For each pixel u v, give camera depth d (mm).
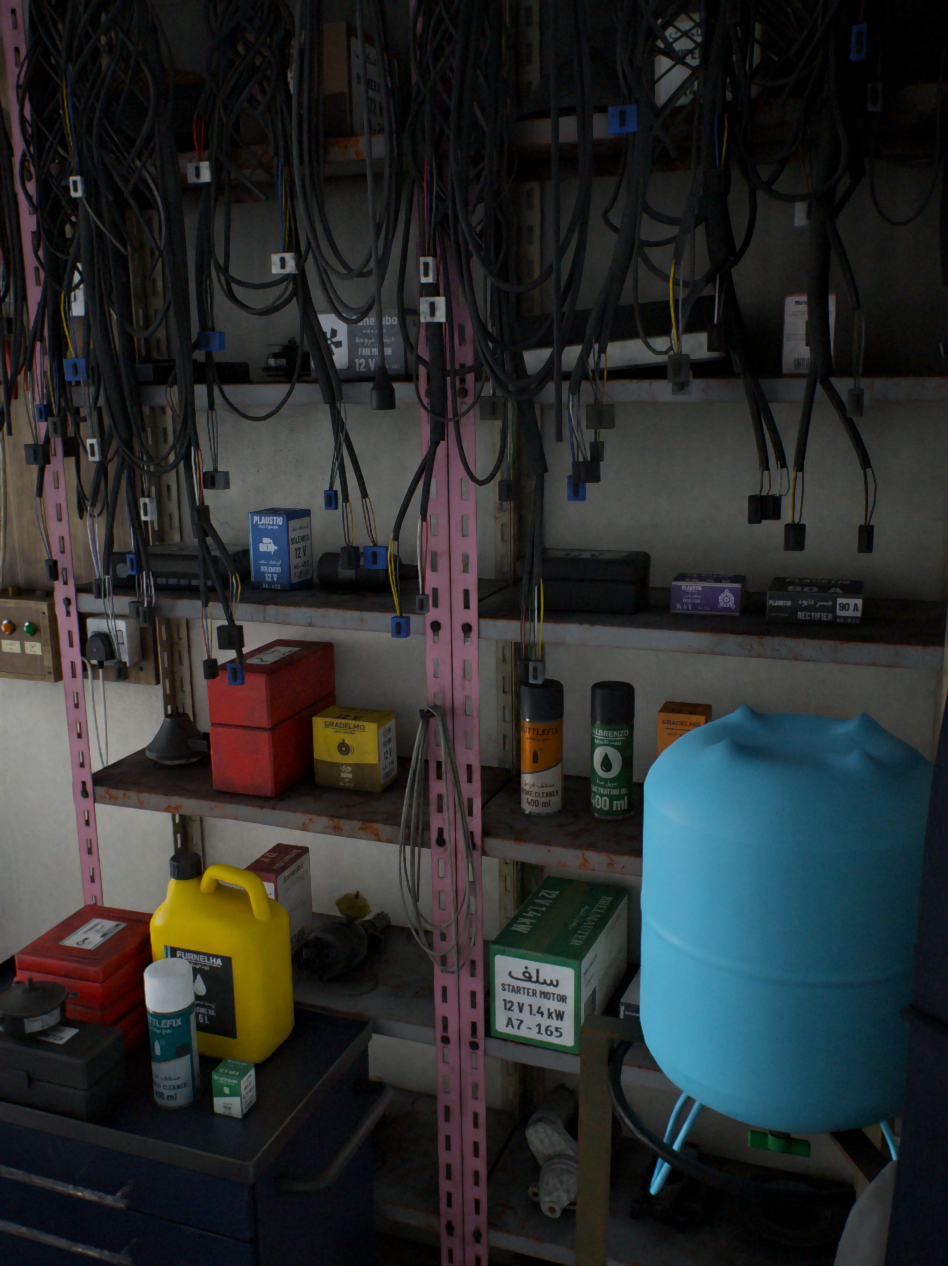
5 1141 1635
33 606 2143
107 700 2254
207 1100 1653
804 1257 1761
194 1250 1551
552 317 1373
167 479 2097
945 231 1299
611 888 1908
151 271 1588
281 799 1851
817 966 858
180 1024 1614
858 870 842
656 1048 961
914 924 869
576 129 1444
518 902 1999
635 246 1400
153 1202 1559
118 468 1659
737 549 1775
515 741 1930
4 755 2375
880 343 1646
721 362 1727
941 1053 464
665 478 1791
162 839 2277
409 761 2019
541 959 1701
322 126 1537
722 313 1400
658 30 1340
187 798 1866
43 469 1793
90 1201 1600
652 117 1366
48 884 2405
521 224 1782
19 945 2470
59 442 1808
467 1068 1781
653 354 1534
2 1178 1653
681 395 1469
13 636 2177
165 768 2004
